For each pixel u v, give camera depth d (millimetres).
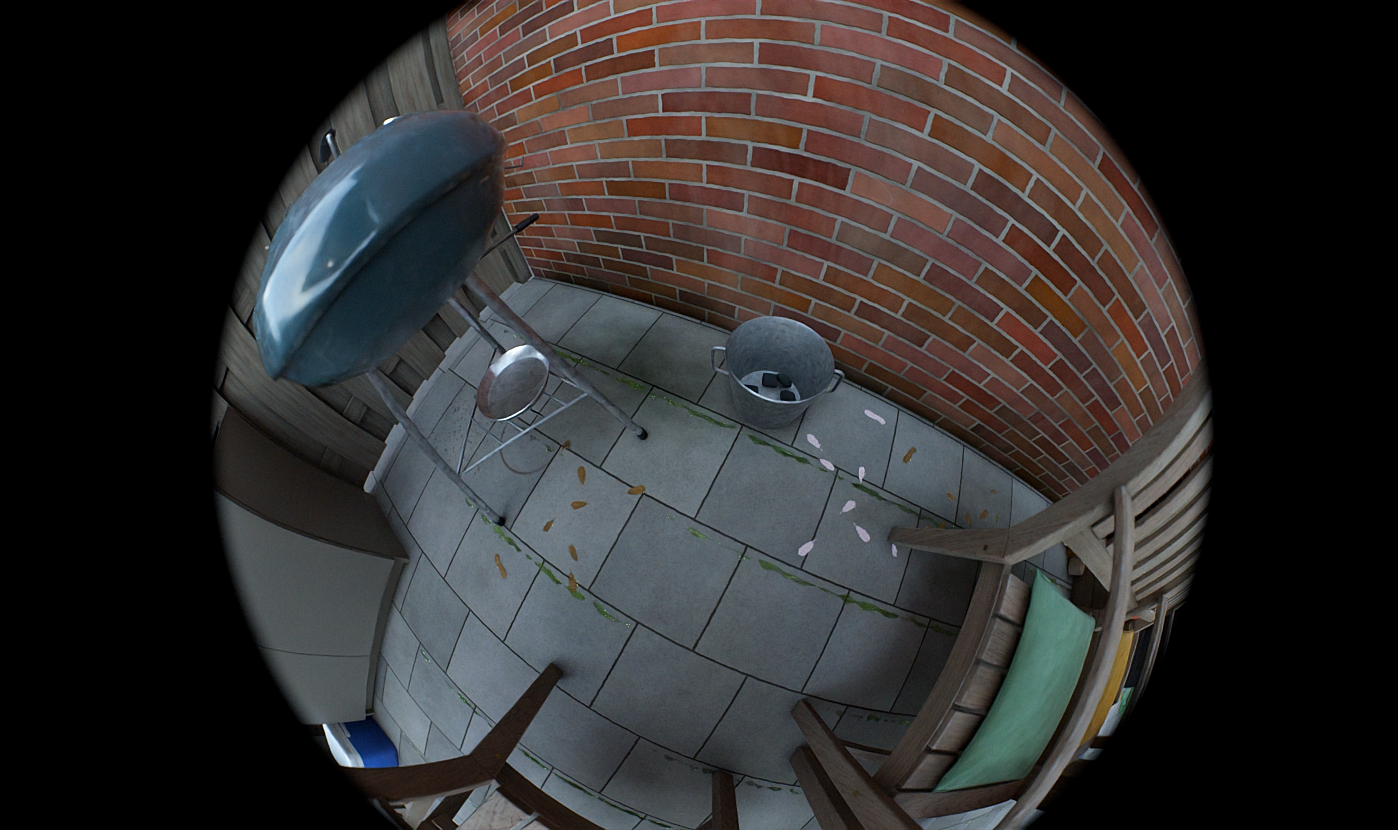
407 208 112
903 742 226
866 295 631
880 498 754
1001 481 761
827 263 613
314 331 87
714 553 703
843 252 566
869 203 434
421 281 182
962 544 397
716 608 647
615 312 1043
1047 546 215
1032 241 264
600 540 712
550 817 136
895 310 618
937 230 397
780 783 418
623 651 595
